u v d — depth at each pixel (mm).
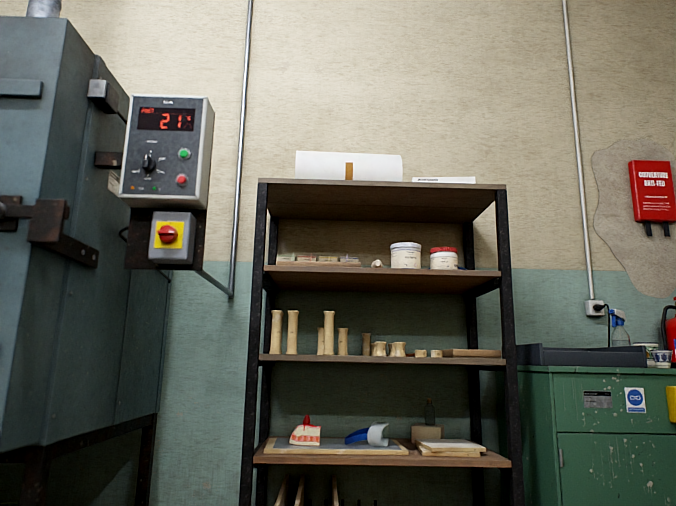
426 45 2409
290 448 1626
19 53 1160
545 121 2335
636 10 2481
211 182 2228
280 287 2053
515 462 1570
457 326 2109
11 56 1158
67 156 1199
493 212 2229
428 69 2380
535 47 2421
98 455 1963
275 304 2111
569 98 2364
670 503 1483
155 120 1314
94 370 1357
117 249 1486
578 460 1503
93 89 1292
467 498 1961
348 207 2010
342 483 1962
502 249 1722
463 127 2318
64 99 1179
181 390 2025
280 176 2242
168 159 1291
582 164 2291
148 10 2414
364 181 1765
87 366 1316
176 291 2113
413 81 2364
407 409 2030
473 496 1959
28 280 1055
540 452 1603
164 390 2023
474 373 2034
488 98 2354
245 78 2320
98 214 1357
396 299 2128
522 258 2186
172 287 2116
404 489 1963
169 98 1329
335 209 2040
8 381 999
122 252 1522
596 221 2226
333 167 1910
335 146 2281
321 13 2433
